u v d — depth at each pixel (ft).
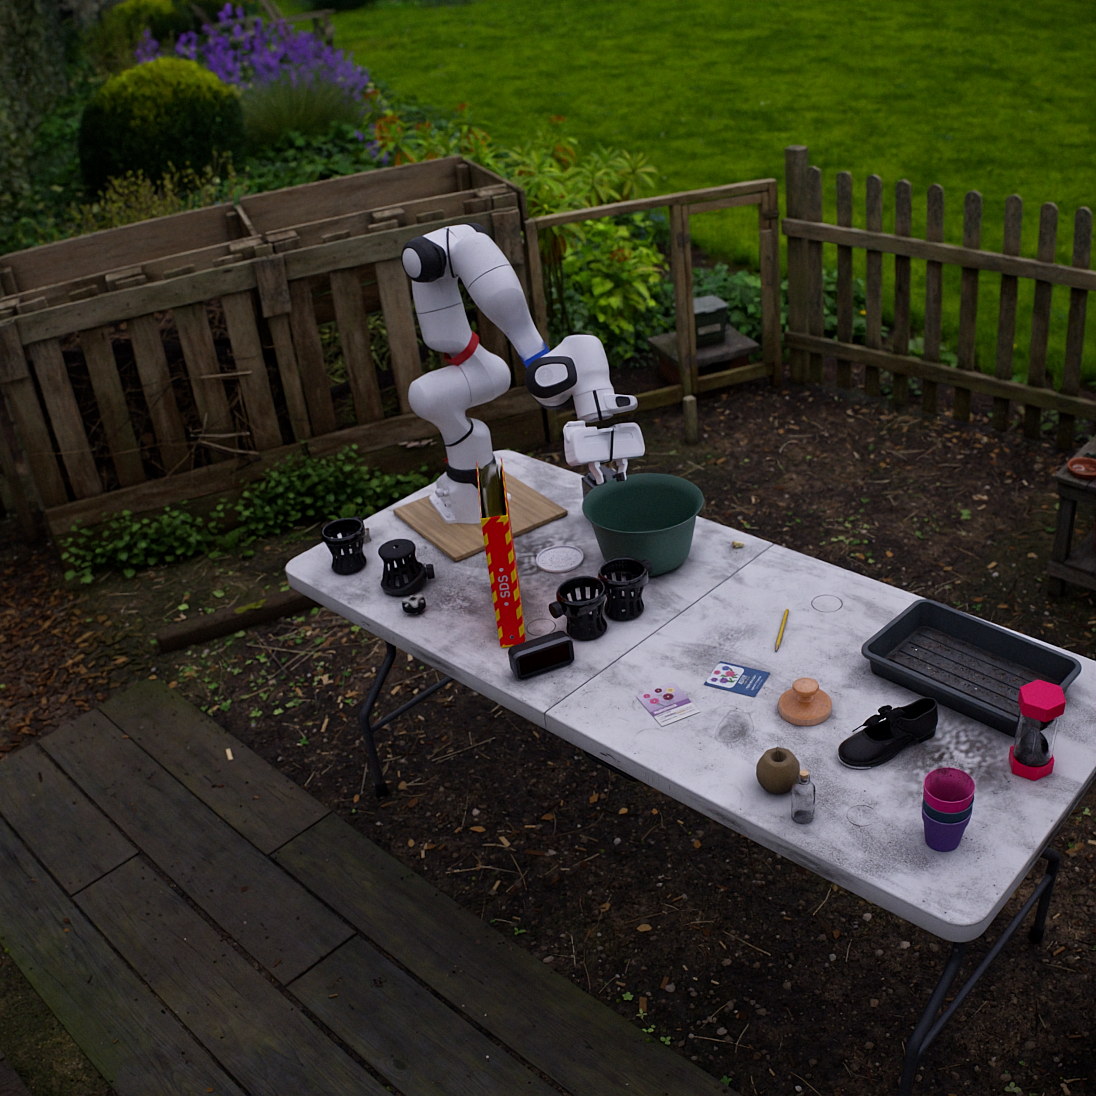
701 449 15.687
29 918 9.412
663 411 16.822
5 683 12.523
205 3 52.772
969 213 14.106
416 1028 8.230
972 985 7.185
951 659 7.406
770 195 15.718
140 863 9.932
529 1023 8.189
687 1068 7.720
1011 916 8.507
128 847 10.113
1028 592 12.131
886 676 7.306
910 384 16.482
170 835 10.216
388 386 15.279
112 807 10.598
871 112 32.315
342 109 31.115
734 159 28.609
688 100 34.619
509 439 15.941
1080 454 11.557
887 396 16.418
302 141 29.492
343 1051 8.095
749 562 8.691
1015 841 6.015
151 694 12.114
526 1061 7.924
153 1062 8.076
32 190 31.269
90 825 10.399
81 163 27.515
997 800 6.297
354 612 8.674
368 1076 7.891
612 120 32.768
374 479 14.928
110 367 13.597
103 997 8.634
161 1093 7.833
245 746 11.237
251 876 9.707
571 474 10.141
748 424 16.231
